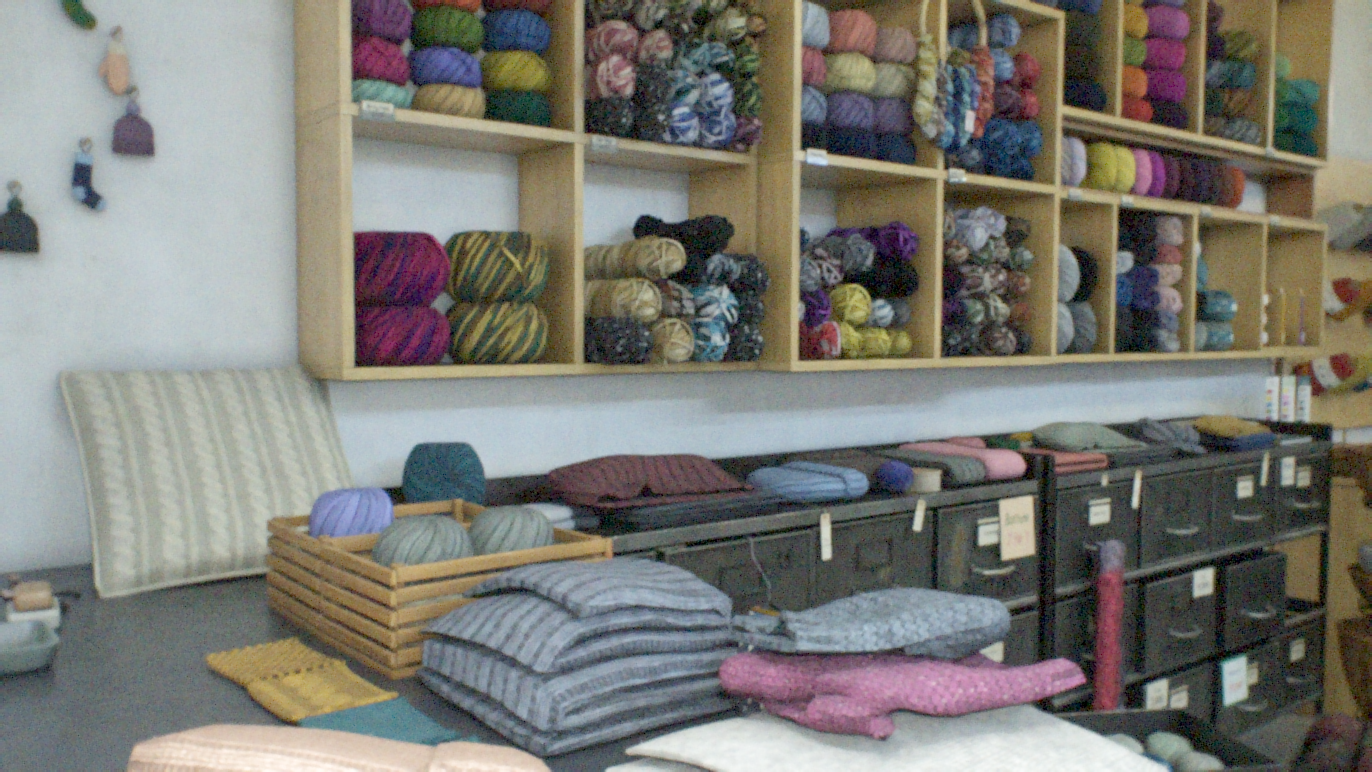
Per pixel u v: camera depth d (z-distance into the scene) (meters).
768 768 0.688
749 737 0.743
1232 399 3.870
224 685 1.126
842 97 2.298
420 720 1.003
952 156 2.467
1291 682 3.347
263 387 1.759
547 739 0.946
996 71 2.590
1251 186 3.884
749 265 2.141
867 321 2.403
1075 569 2.627
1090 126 2.997
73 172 1.654
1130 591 2.777
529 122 1.945
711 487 2.007
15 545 1.646
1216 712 3.018
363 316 1.797
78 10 1.645
